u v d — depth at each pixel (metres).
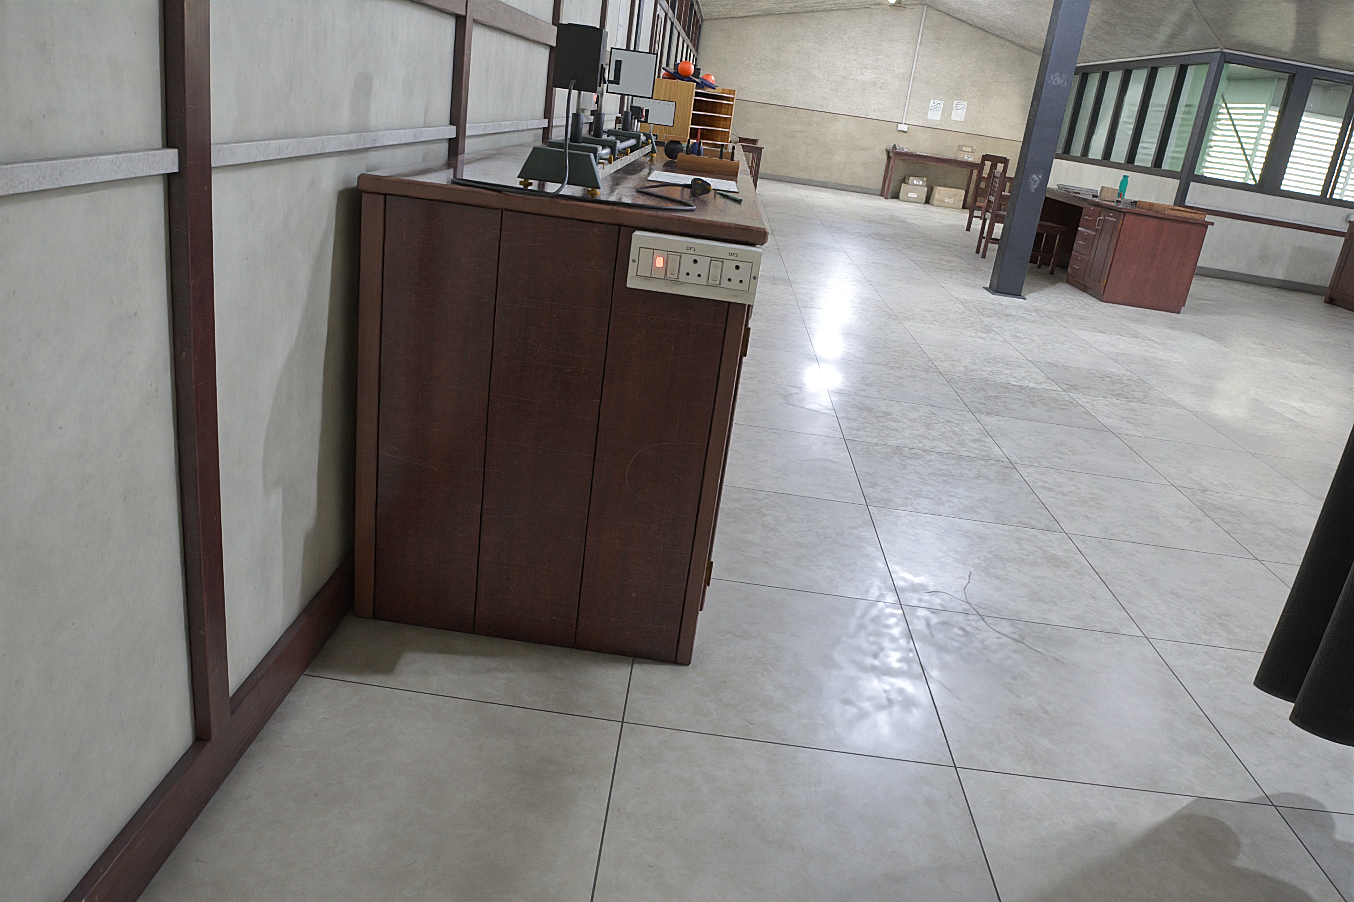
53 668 1.005
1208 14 9.196
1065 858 1.512
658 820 1.482
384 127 1.788
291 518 1.614
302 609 1.721
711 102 4.338
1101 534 2.860
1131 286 7.544
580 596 1.864
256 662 1.546
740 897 1.355
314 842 1.342
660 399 1.722
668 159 3.045
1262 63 10.111
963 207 15.709
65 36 0.882
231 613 1.430
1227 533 3.011
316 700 1.642
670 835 1.454
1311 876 1.533
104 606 1.089
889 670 1.985
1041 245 9.453
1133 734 1.871
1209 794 1.715
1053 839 1.552
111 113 0.972
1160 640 2.263
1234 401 4.847
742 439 3.244
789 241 8.455
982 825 1.565
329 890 1.266
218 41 1.158
